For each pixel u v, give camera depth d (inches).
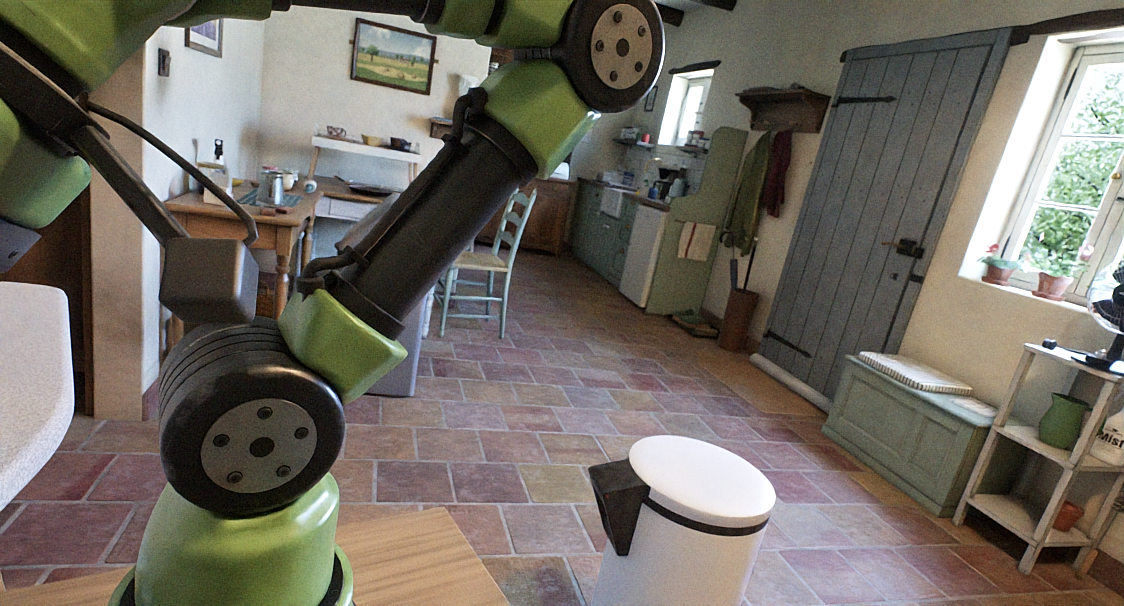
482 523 74.29
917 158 124.55
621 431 106.98
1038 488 97.88
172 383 10.42
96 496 66.02
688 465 48.41
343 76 136.52
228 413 9.86
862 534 88.76
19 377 21.91
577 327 164.86
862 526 90.97
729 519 43.17
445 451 89.06
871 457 111.93
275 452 10.52
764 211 173.95
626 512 45.78
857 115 141.55
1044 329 99.49
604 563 50.84
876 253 132.08
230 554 10.44
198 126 91.81
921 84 125.49
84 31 7.78
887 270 128.82
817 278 148.55
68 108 7.56
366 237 11.39
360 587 21.96
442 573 23.44
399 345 12.13
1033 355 88.76
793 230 161.16
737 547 44.22
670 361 151.58
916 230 123.00
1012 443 97.58
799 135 162.81
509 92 11.59
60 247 79.21
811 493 98.04
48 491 65.36
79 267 80.49
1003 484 100.25
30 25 7.37
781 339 158.66
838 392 121.34
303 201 99.12
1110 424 85.26
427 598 22.06
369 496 75.24
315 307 10.83
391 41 136.70
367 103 139.54
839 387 121.22
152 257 78.28
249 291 8.09
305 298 11.10
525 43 11.47
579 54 11.52
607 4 11.49
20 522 60.43
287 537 11.01
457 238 11.88
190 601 10.56
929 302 120.21
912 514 97.71
